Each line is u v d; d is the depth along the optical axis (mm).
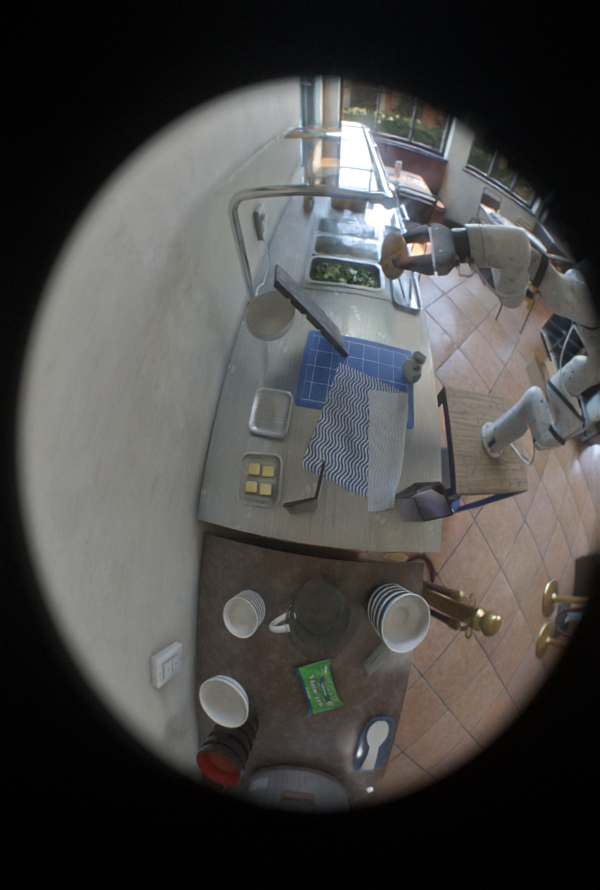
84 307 176
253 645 542
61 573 153
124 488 309
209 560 608
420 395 680
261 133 491
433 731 936
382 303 786
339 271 837
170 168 230
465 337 1829
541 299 2220
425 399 677
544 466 1477
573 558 1196
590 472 1430
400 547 563
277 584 595
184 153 241
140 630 309
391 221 968
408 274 844
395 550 561
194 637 532
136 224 218
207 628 549
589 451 1505
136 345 305
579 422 349
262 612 520
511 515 1379
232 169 429
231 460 628
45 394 138
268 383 691
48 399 144
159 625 377
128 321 273
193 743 385
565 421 386
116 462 288
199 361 537
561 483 1422
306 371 698
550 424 452
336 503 597
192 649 510
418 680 1095
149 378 357
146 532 369
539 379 1587
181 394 477
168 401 429
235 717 330
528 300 2012
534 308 2113
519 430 581
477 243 268
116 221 177
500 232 234
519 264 243
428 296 1959
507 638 1101
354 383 685
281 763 408
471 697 990
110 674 195
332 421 655
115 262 207
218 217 456
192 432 546
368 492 601
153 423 385
